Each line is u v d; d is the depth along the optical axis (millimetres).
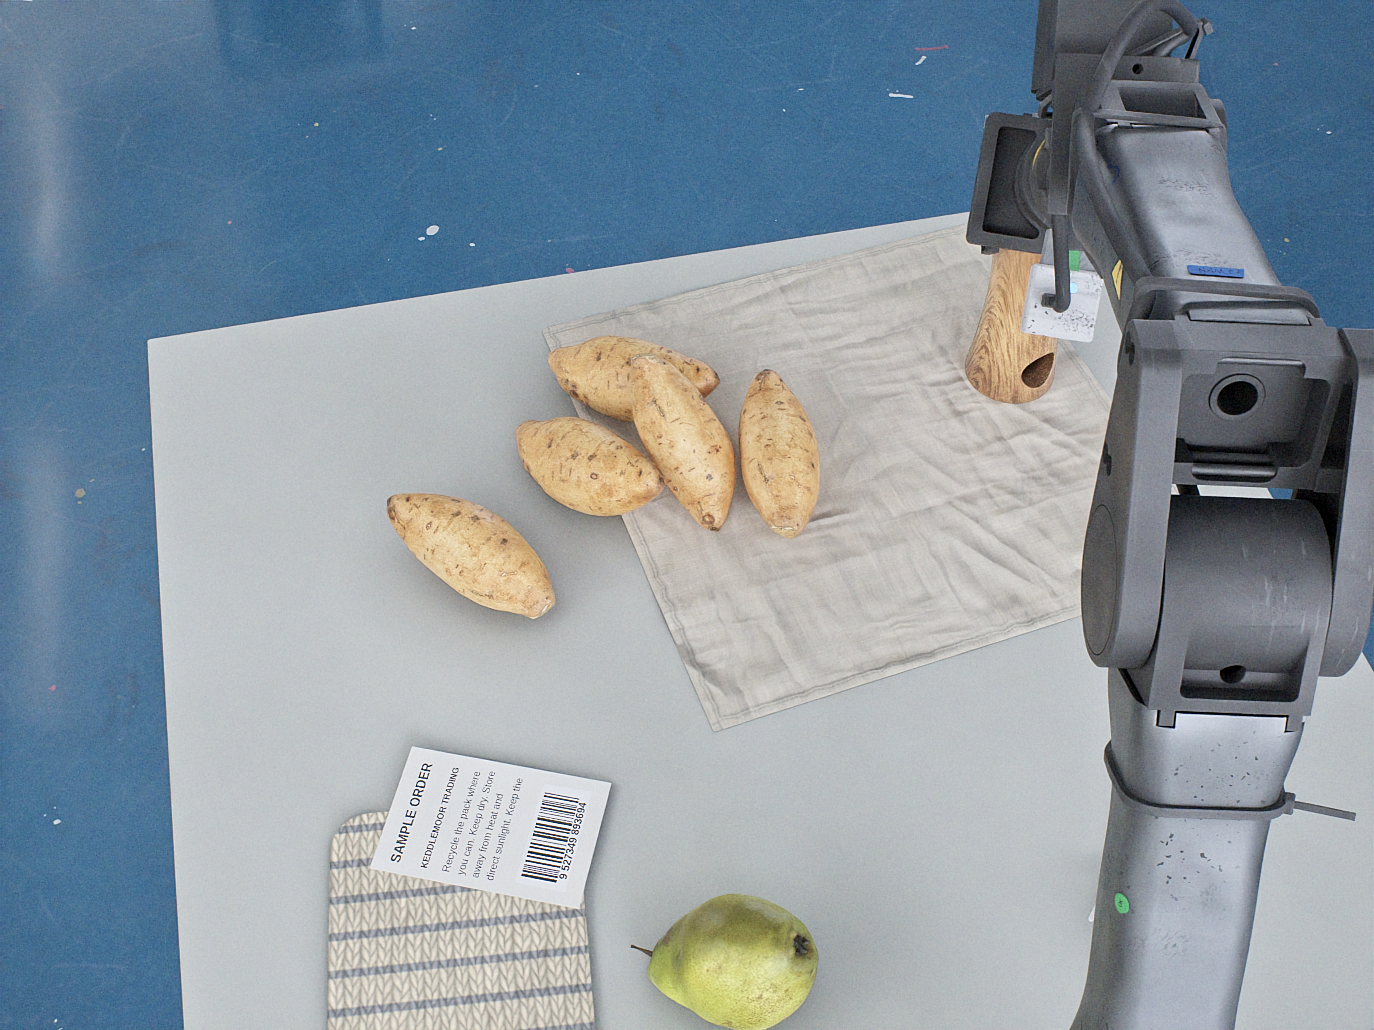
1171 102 730
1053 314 857
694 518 1024
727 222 2490
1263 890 887
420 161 2568
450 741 938
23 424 2223
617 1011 841
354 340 1133
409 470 1062
